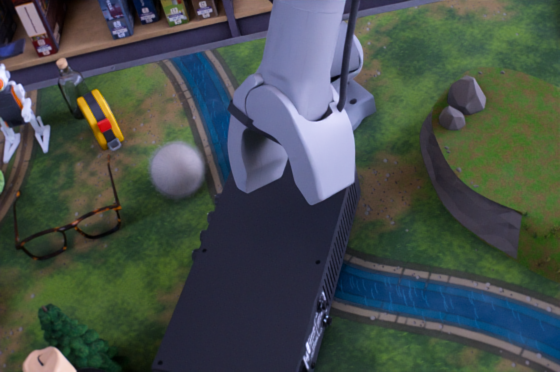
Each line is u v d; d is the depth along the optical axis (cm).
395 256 90.3
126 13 265.9
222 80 119.1
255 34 125.9
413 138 103.4
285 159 82.9
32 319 92.1
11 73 276.3
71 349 76.2
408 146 102.5
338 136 76.1
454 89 99.2
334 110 77.0
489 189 89.3
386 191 97.7
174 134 112.1
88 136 115.2
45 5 266.8
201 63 123.1
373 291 87.3
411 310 84.6
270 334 76.7
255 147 78.5
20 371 86.8
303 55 71.7
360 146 104.1
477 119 97.7
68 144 114.7
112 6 261.1
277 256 83.7
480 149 94.0
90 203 105.0
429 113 105.8
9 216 105.8
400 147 102.7
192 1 263.9
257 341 76.4
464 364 78.7
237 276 82.6
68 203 105.7
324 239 84.3
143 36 270.0
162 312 90.0
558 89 99.0
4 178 111.7
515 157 92.0
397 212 94.9
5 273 98.3
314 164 72.5
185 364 75.7
